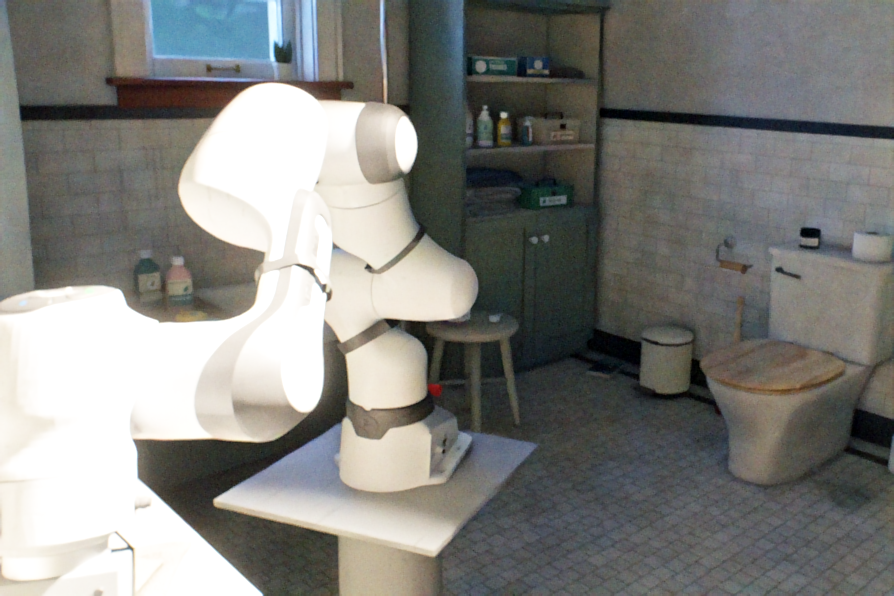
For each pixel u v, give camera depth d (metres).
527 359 3.709
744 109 3.239
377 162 0.905
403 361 1.191
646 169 3.604
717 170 3.352
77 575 0.524
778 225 3.195
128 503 0.551
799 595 2.130
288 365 0.600
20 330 0.520
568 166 3.866
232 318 2.472
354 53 3.214
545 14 3.793
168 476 2.262
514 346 3.593
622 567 2.228
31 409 0.513
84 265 2.678
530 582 2.149
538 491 2.620
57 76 2.537
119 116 2.663
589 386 3.519
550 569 2.209
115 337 0.554
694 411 3.289
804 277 2.912
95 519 0.525
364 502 1.176
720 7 3.251
